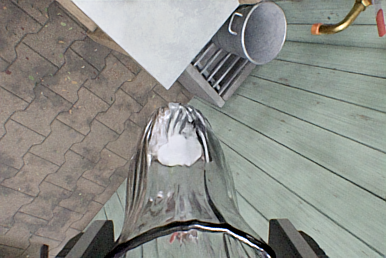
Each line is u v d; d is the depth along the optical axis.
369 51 0.828
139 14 0.312
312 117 0.831
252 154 0.907
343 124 0.748
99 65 1.099
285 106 0.931
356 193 0.627
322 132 0.778
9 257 1.228
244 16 0.771
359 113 0.735
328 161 0.717
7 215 1.146
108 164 1.307
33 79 0.993
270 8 0.816
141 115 1.294
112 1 0.292
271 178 0.804
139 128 1.317
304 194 0.709
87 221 1.374
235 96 1.152
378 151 0.647
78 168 1.232
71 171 1.220
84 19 0.819
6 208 1.132
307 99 0.884
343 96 0.798
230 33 0.835
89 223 1.355
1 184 1.083
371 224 0.573
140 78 1.216
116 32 0.307
